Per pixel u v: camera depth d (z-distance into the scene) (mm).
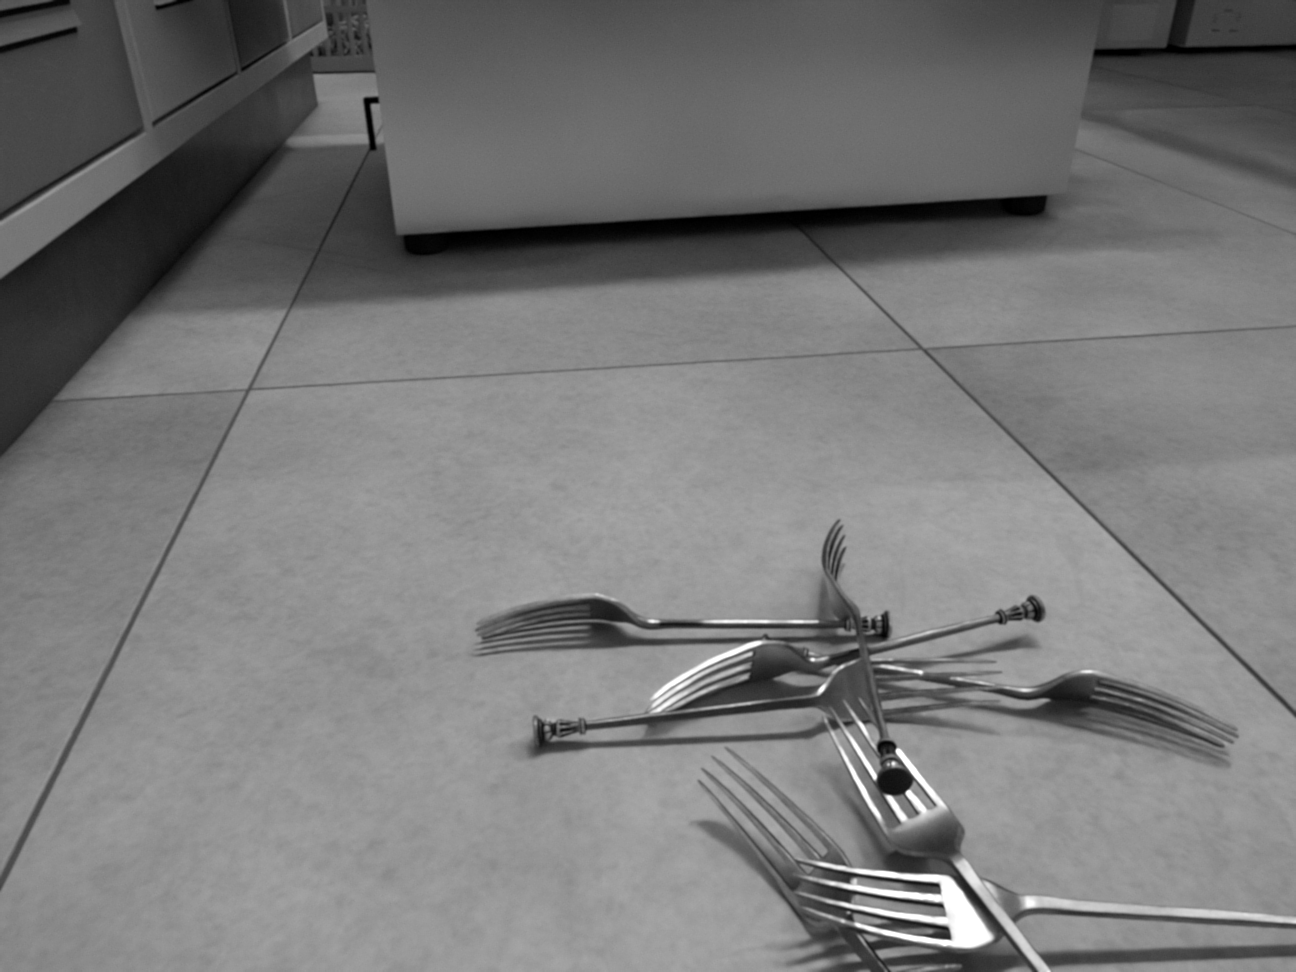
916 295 794
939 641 414
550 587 450
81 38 641
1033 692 372
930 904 290
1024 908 283
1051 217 996
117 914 303
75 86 626
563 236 949
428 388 642
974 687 366
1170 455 556
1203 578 452
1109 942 292
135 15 741
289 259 891
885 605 436
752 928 297
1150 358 677
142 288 796
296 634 422
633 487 529
